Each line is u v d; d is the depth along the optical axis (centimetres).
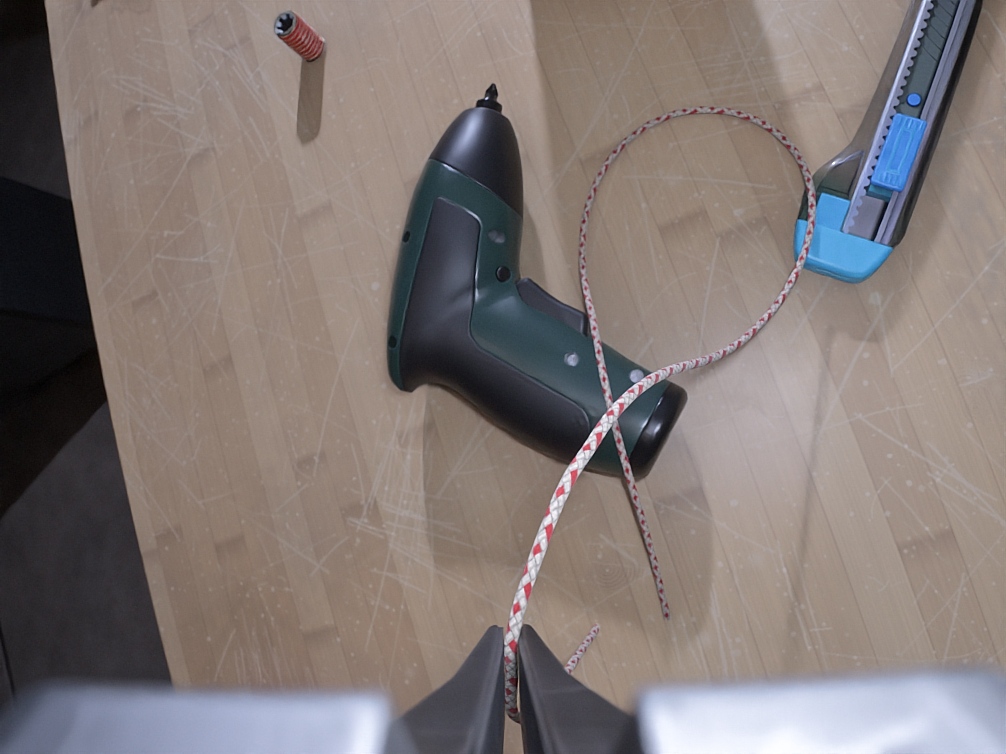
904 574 24.0
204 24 38.0
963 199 24.0
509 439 29.7
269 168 35.4
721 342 26.9
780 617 25.4
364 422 32.3
